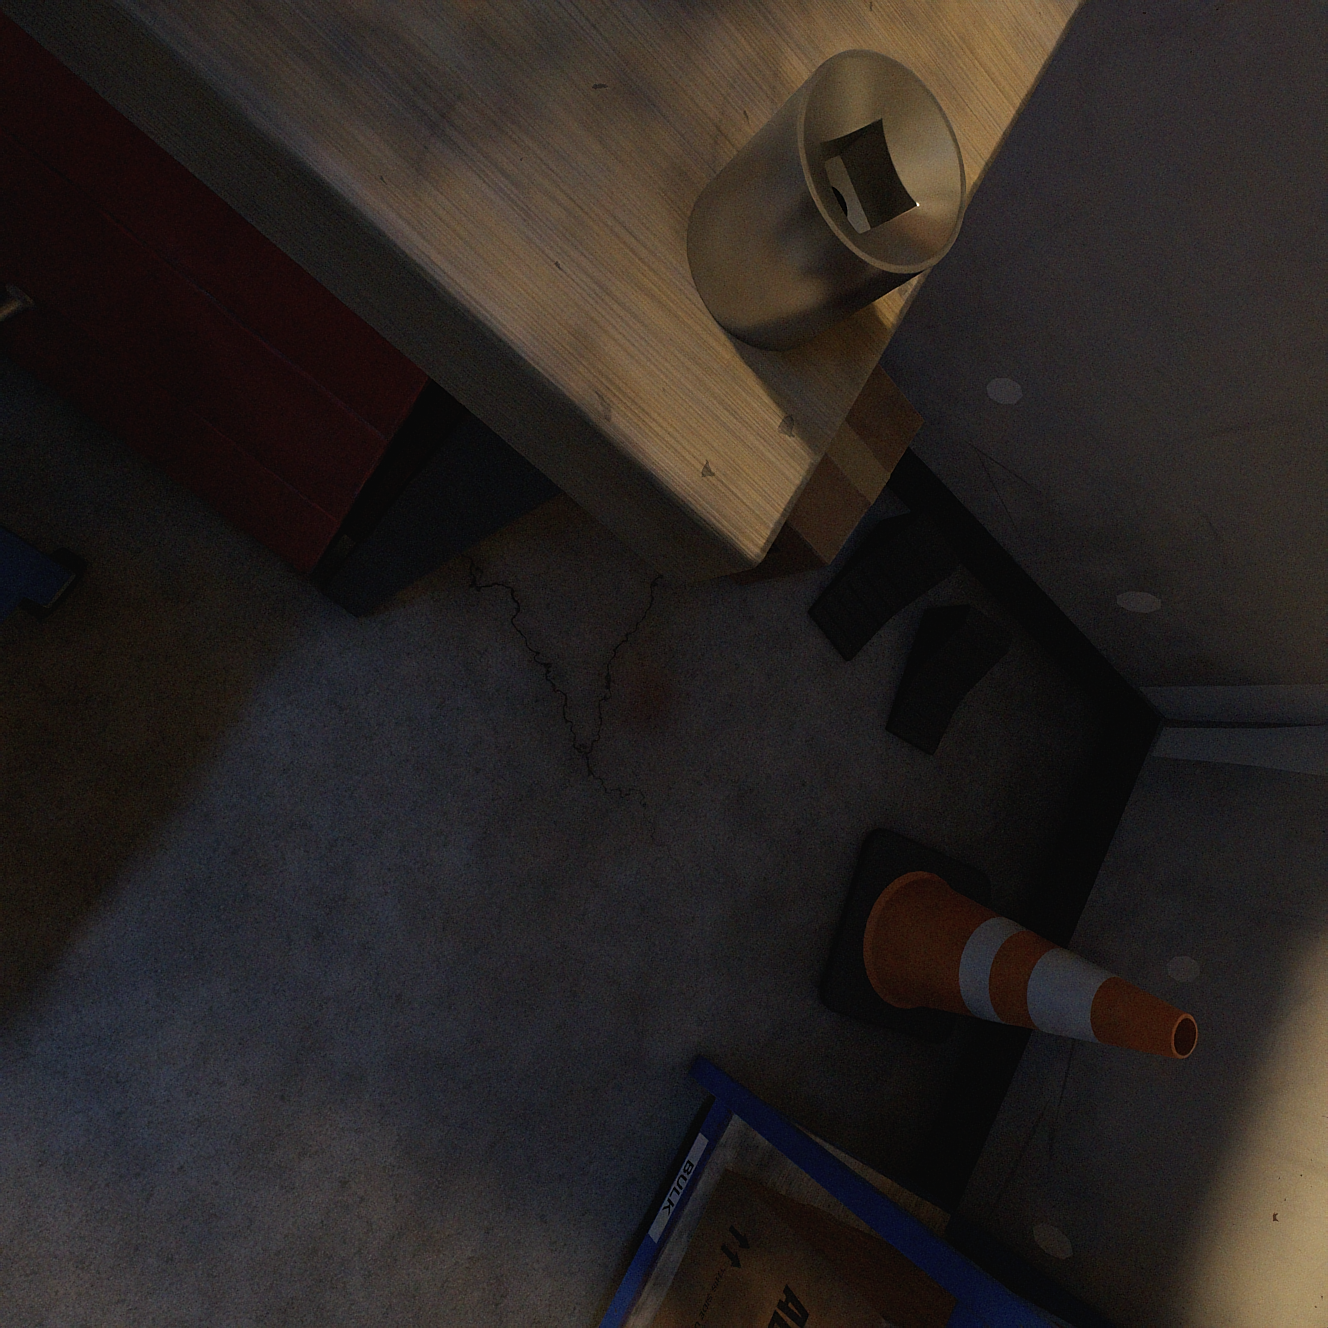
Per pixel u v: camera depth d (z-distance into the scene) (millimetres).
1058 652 1502
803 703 1295
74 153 322
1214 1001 1171
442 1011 1057
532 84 185
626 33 195
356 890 1016
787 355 212
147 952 921
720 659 1235
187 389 522
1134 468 1066
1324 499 950
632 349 194
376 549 656
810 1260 915
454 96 178
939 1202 1277
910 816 1381
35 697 882
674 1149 1191
